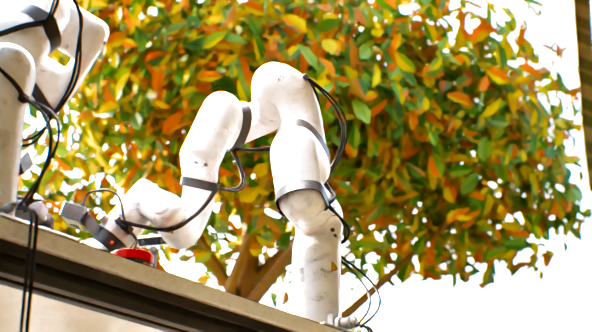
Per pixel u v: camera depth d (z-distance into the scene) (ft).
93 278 5.701
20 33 6.163
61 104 6.948
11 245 5.378
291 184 7.457
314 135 7.732
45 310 6.363
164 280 6.016
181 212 7.633
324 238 7.587
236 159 8.353
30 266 5.474
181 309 6.149
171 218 7.590
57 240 5.549
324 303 7.374
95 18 6.889
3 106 5.801
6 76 5.816
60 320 6.535
